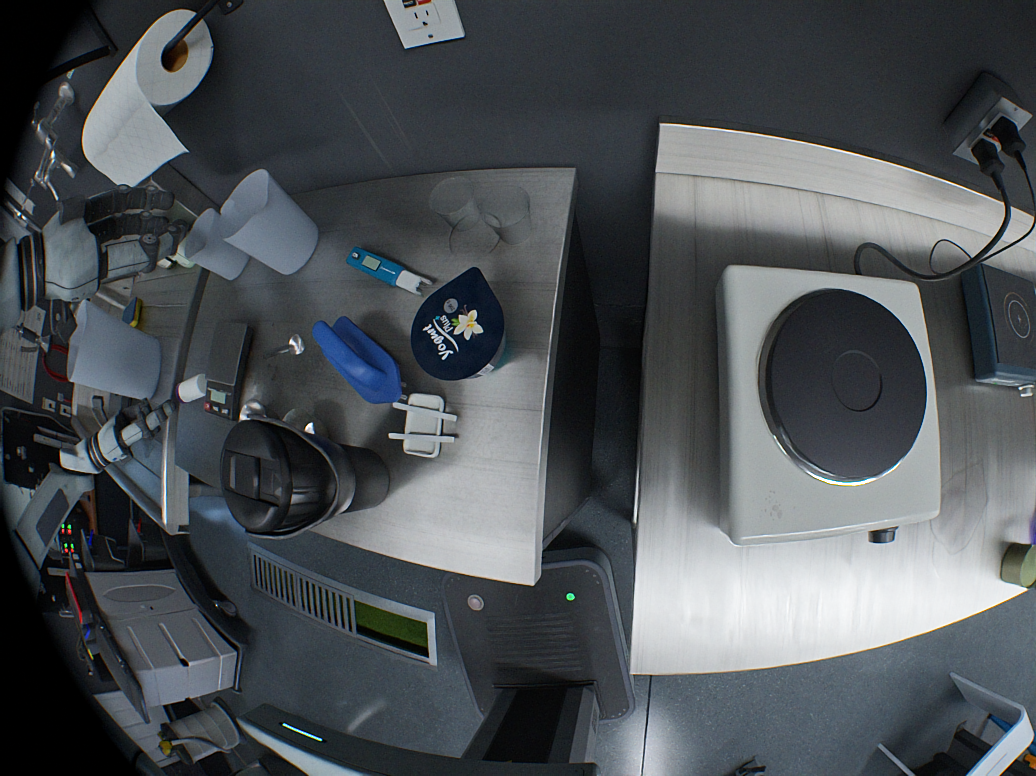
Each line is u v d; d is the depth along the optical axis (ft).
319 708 2.998
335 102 1.151
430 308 1.286
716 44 1.032
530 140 1.525
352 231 1.596
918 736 3.004
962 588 1.169
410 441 1.346
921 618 1.146
